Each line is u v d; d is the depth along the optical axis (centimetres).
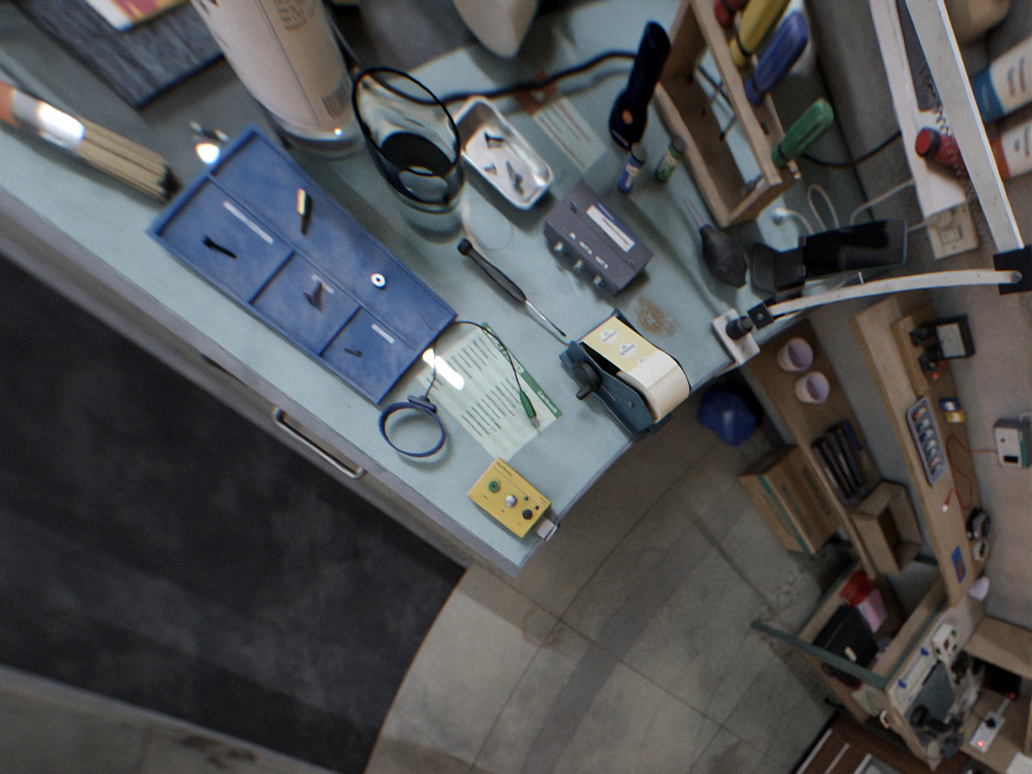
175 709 31.3
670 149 16.4
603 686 130.0
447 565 74.2
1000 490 86.2
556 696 118.1
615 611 120.3
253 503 32.7
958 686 157.8
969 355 51.4
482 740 103.4
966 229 31.0
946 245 34.8
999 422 65.6
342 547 51.0
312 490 40.7
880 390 55.6
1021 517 89.7
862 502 110.0
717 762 190.7
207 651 34.3
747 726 194.0
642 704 145.7
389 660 71.5
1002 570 115.0
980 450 78.3
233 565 33.8
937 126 15.7
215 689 37.4
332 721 63.0
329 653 57.5
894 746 208.4
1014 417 63.6
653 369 29.7
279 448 32.3
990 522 95.7
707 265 29.1
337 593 54.2
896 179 28.5
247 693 43.4
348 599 56.9
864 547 121.6
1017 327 44.2
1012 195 24.6
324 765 63.9
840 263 30.9
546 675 112.2
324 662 57.1
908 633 128.5
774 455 119.3
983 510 92.7
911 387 58.0
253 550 35.9
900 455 96.9
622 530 107.8
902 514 117.2
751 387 99.2
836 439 91.6
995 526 99.6
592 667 123.6
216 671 36.7
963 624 134.3
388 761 80.0
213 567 30.9
